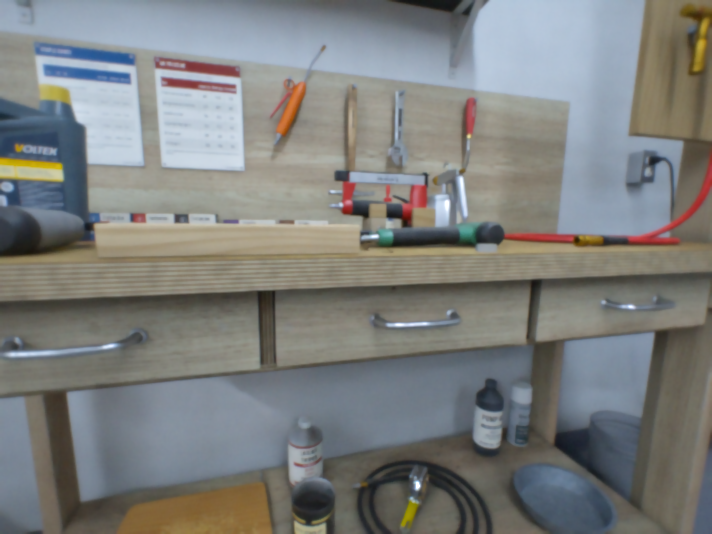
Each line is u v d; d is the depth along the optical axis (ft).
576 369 4.446
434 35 3.306
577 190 4.022
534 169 3.753
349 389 3.638
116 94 2.654
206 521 2.690
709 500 3.852
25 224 1.254
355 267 1.391
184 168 2.863
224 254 1.328
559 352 3.679
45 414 2.488
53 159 2.053
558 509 2.869
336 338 1.618
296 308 1.546
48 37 2.505
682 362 2.551
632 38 3.904
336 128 3.137
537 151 3.729
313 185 3.160
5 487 2.928
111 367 1.384
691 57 2.228
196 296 1.428
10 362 1.290
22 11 2.485
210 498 2.913
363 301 1.626
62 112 2.092
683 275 2.166
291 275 1.327
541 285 1.888
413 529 2.678
